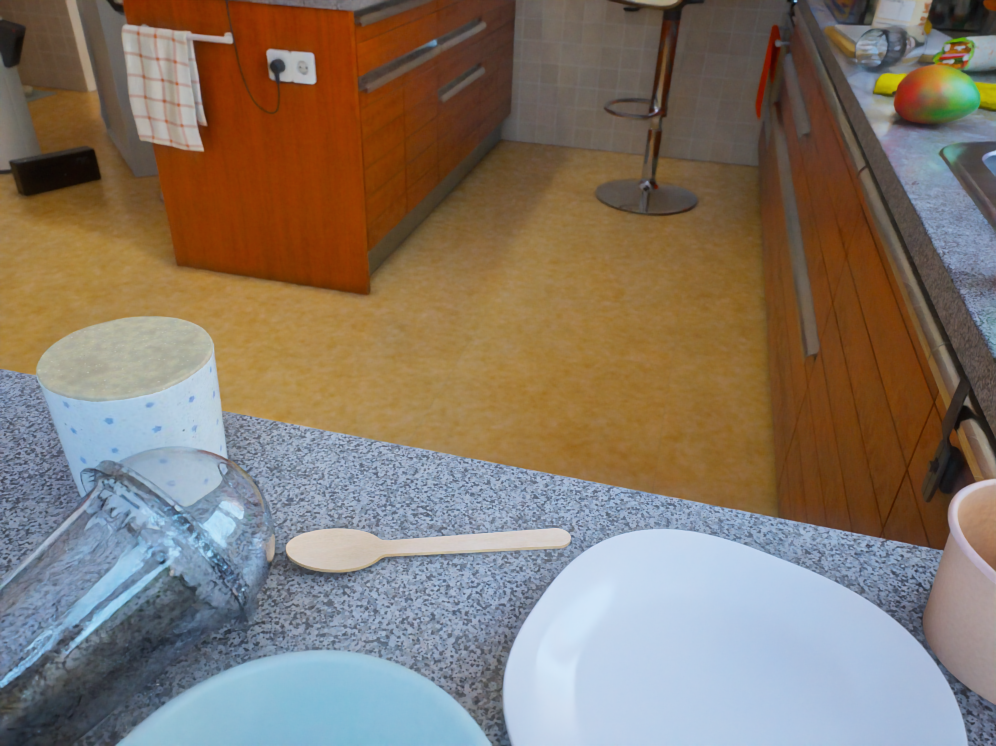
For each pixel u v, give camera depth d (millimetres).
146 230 3020
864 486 1037
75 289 2585
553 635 382
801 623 402
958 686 384
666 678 375
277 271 2668
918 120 1279
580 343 2399
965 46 1641
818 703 367
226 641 390
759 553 427
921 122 1285
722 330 2499
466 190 3538
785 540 464
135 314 2457
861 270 1262
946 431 722
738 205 3485
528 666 362
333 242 2553
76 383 424
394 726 298
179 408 438
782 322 2018
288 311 2509
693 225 3264
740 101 3854
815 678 379
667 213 3355
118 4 2830
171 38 2285
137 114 2434
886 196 1104
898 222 1018
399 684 295
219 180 2545
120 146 3805
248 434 533
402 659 385
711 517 478
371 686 299
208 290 2614
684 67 3840
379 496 484
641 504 486
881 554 457
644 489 1829
